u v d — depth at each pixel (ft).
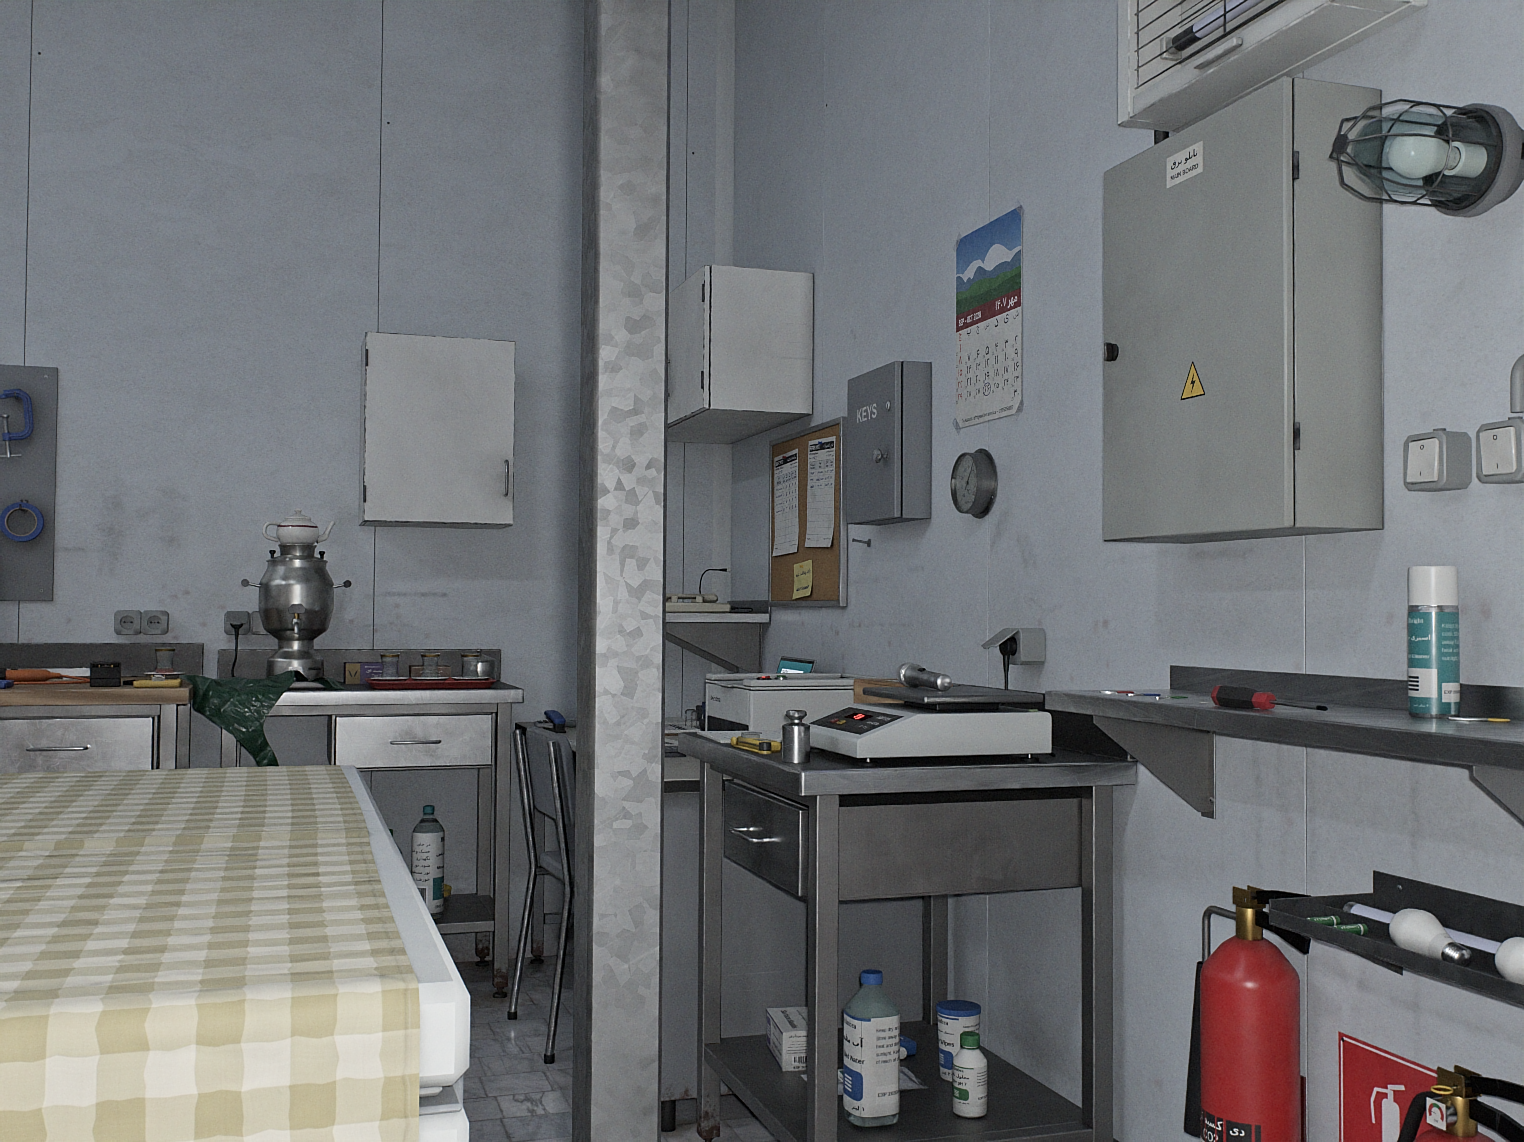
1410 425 6.333
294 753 14.562
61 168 14.045
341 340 14.811
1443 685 5.798
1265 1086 6.655
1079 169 9.015
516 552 15.303
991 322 10.075
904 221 11.556
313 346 14.725
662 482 3.764
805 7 13.871
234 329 14.495
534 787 12.925
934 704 8.320
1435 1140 5.594
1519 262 5.789
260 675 14.412
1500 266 5.879
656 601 3.750
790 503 13.869
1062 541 9.136
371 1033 2.796
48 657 13.826
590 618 3.710
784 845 8.156
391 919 3.451
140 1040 2.673
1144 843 8.218
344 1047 2.780
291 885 3.867
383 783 14.820
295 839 4.632
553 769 11.812
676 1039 10.152
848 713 8.619
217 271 14.460
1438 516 6.171
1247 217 6.585
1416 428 6.299
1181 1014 7.857
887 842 8.054
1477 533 5.968
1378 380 6.472
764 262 14.934
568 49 15.623
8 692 11.707
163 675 13.316
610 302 3.734
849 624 12.531
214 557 14.379
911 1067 9.322
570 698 15.439
